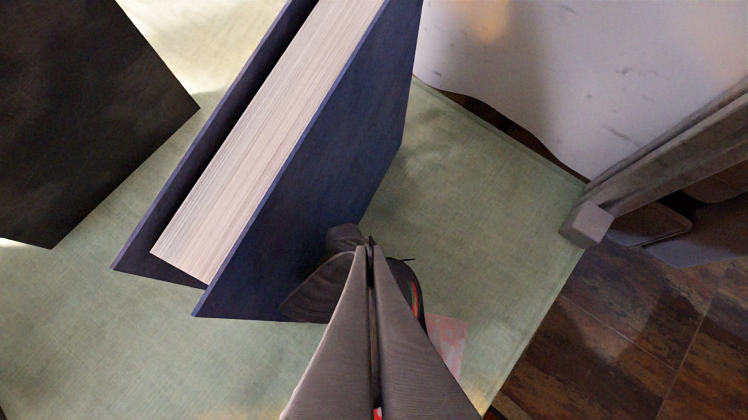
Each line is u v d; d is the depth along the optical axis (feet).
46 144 1.303
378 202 1.632
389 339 0.342
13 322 1.521
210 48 1.873
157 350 1.481
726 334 3.885
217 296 0.610
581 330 3.924
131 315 1.520
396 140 1.536
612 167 1.453
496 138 1.706
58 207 1.498
